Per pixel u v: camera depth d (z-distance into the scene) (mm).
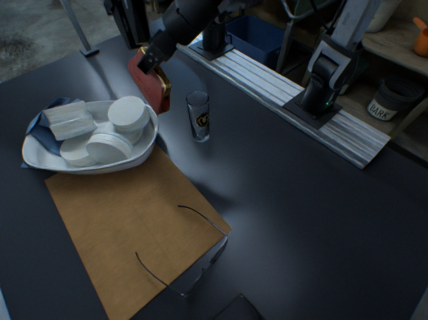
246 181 575
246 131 667
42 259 481
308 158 610
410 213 521
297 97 677
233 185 569
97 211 534
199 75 819
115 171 574
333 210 528
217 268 464
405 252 475
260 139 650
